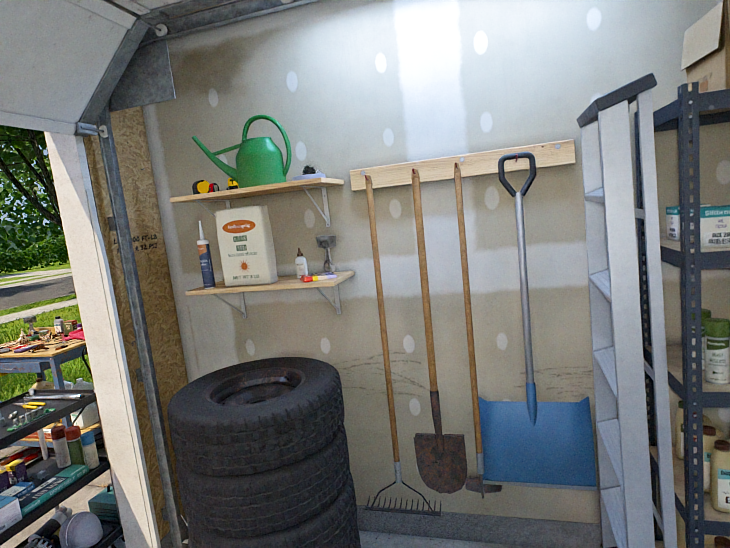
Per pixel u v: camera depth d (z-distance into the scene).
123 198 1.977
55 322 3.691
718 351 1.393
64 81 1.656
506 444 1.933
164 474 2.165
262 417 1.583
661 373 1.344
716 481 1.446
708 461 1.527
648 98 1.277
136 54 1.856
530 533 2.072
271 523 1.636
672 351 1.715
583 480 1.872
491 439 1.950
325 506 1.736
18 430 1.836
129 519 2.153
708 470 1.531
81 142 1.922
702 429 1.385
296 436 1.633
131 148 2.185
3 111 1.559
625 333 1.357
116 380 2.040
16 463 2.163
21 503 1.927
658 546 1.878
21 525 1.822
